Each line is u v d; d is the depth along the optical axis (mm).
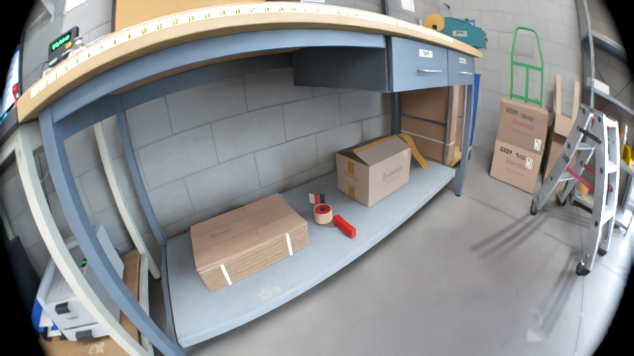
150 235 910
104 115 439
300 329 706
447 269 851
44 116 128
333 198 1176
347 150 1124
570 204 891
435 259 922
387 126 1778
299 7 335
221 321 564
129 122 734
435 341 570
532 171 1129
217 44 325
